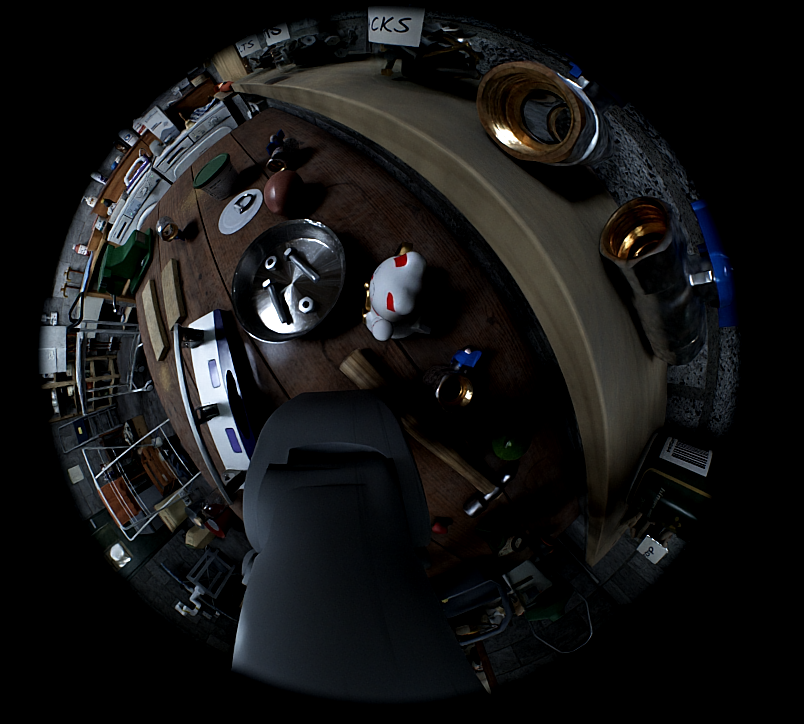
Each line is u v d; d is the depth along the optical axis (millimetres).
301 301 206
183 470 930
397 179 230
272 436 88
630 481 50
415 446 242
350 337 232
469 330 238
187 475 926
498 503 255
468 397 178
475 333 239
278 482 62
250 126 189
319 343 231
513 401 246
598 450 53
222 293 220
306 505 52
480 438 246
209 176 139
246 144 197
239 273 186
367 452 96
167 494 944
